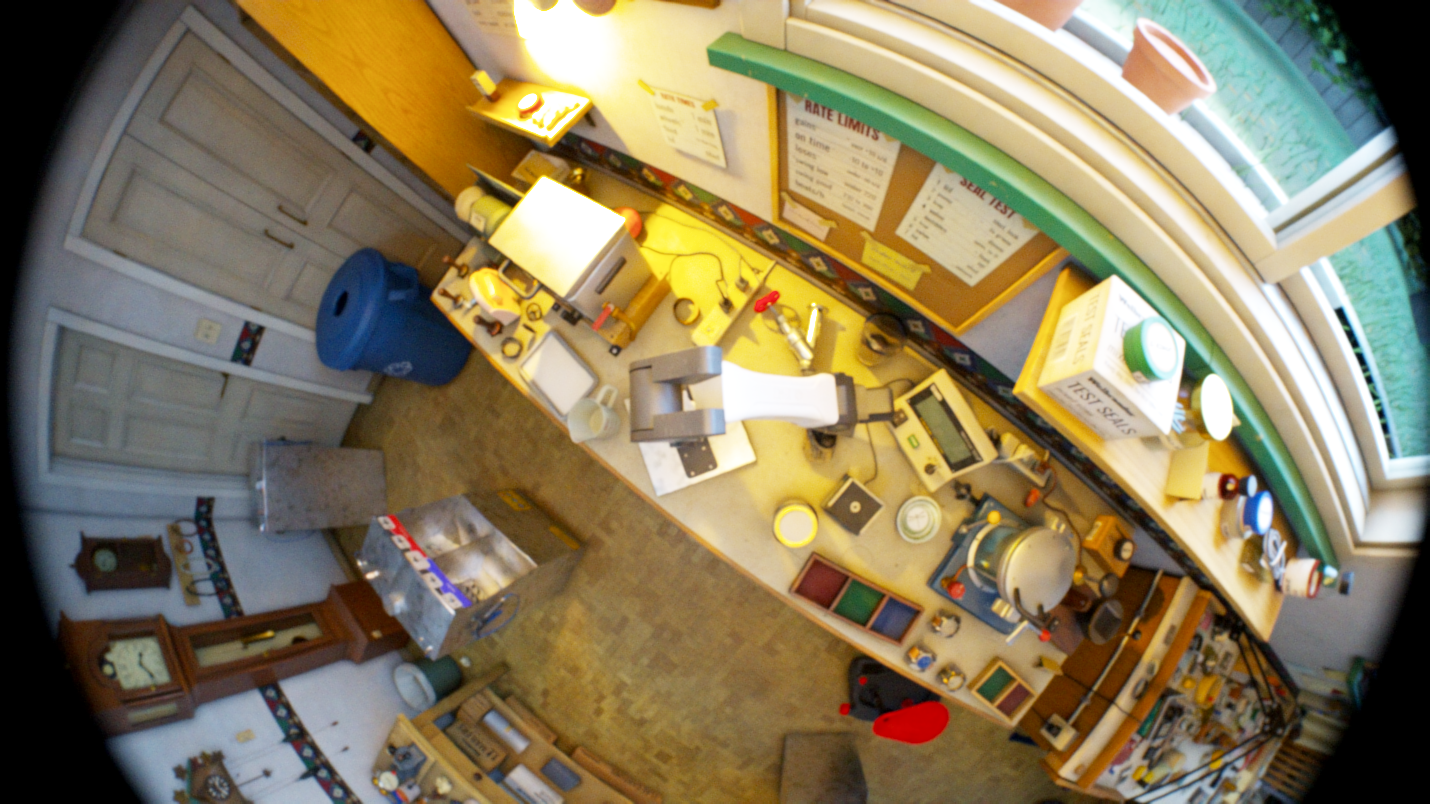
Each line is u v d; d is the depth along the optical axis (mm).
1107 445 290
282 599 1195
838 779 1045
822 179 512
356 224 1405
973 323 554
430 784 816
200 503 977
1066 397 289
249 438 1314
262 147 771
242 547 1162
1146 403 217
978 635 665
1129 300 235
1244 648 397
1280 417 168
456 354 1846
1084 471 661
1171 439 237
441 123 783
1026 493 712
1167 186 200
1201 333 223
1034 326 470
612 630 1592
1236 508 215
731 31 357
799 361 834
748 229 827
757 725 1421
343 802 597
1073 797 978
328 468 1505
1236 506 216
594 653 1578
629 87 570
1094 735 506
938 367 801
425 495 1842
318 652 1060
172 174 446
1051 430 650
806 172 519
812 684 1438
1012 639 488
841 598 722
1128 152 211
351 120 987
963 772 1200
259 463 1112
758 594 1555
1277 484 179
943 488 744
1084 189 246
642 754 1439
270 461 1148
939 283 543
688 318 884
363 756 878
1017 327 501
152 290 533
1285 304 149
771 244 825
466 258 1018
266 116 711
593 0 349
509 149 1031
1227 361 212
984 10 212
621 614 1604
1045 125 238
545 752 1314
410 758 774
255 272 1011
